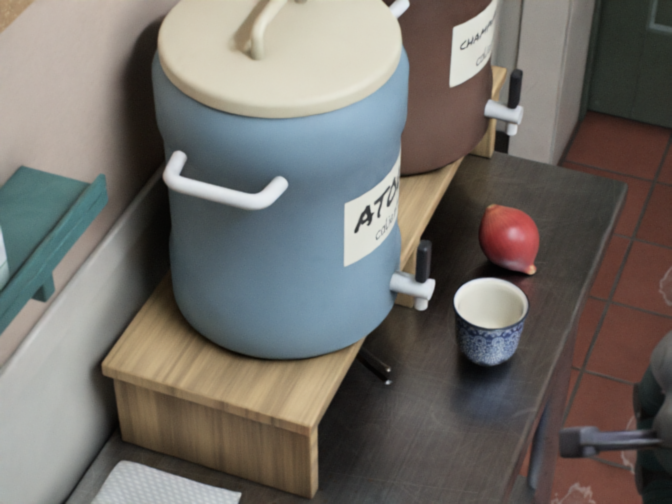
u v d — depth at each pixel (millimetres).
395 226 1495
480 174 1939
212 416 1507
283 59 1326
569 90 3136
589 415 2696
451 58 1629
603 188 1919
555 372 1691
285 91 1296
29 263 1165
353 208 1391
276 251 1398
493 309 1694
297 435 1476
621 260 3010
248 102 1288
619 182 1929
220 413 1499
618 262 3005
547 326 1730
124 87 1437
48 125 1312
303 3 1394
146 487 1539
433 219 1872
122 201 1500
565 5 2890
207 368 1497
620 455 2626
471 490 1548
